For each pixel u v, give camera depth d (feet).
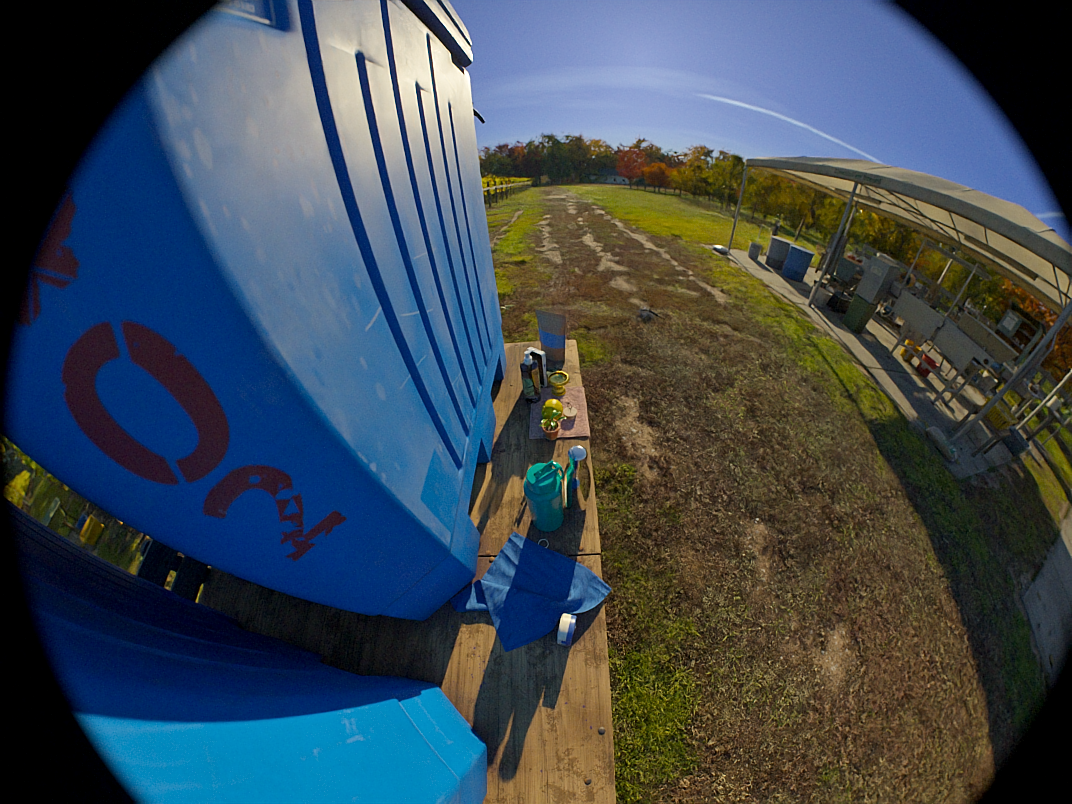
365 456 0.897
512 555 2.344
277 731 0.383
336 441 0.751
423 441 1.379
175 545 0.388
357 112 0.506
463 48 0.982
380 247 0.883
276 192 0.372
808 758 1.706
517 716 1.511
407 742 0.818
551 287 11.016
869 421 5.557
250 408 0.487
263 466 0.571
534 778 1.200
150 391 0.262
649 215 27.804
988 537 2.607
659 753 2.236
